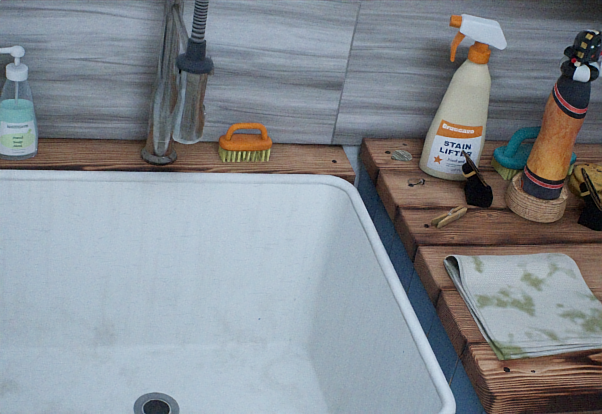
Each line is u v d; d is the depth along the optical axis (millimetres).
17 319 1667
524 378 1308
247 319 1775
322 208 1686
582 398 1309
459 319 1386
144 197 1599
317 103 1697
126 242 1636
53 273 1636
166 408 1647
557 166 1584
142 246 1647
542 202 1603
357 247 1598
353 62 1669
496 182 1699
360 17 1626
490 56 1721
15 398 1612
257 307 1766
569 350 1362
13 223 1571
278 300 1768
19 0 1487
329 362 1704
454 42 1572
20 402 1607
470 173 1611
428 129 1776
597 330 1401
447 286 1442
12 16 1498
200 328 1762
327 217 1693
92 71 1576
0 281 1621
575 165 1791
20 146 1548
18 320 1668
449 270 1464
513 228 1593
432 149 1658
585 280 1508
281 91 1669
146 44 1571
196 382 1707
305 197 1668
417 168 1695
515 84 1764
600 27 1737
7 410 1589
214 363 1752
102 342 1731
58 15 1513
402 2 1628
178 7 1474
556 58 1752
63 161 1579
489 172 1727
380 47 1665
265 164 1666
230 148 1640
